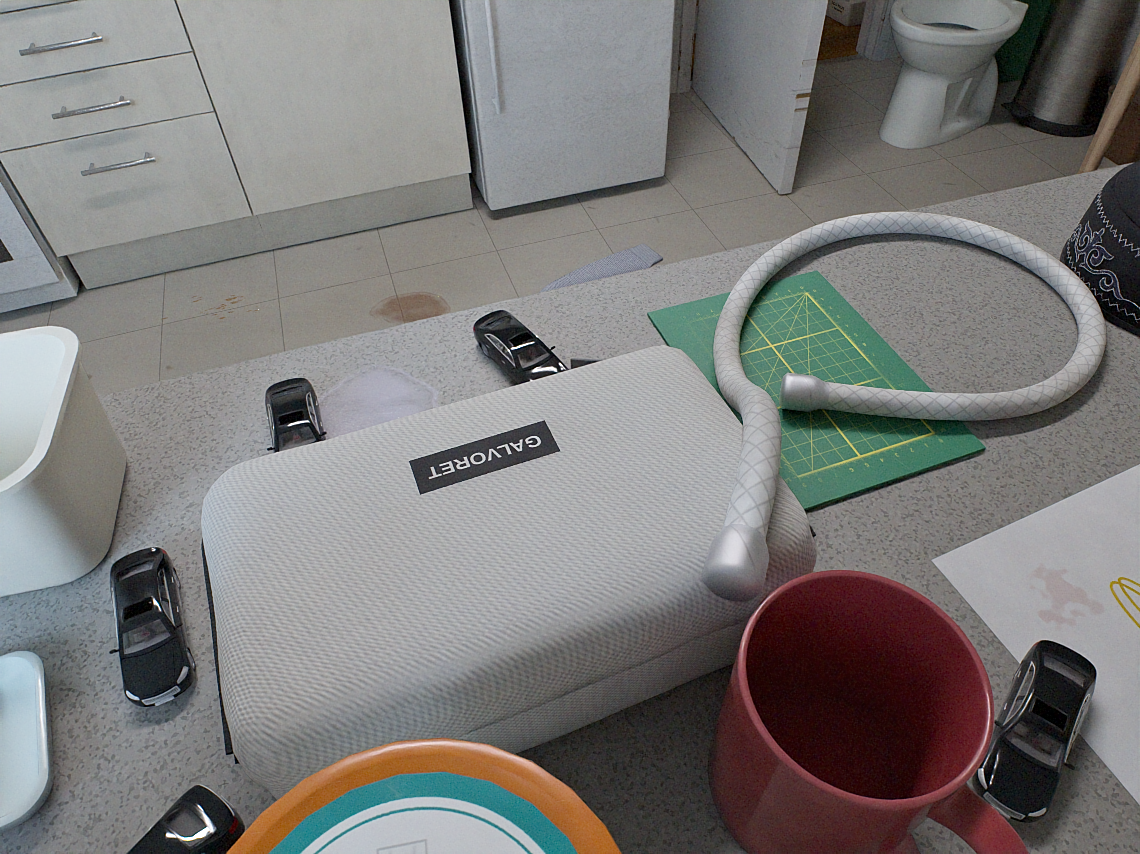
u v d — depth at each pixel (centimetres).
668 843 30.0
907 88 241.9
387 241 219.2
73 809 31.1
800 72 203.6
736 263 55.8
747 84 236.1
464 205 228.3
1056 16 237.9
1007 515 40.3
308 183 200.9
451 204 226.6
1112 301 50.3
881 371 47.5
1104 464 42.4
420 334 51.2
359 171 203.3
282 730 24.7
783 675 32.9
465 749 20.1
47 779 30.6
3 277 187.7
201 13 165.5
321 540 29.4
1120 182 52.3
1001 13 233.8
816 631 30.0
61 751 32.8
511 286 203.5
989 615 36.3
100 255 202.0
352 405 46.8
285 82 181.5
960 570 38.1
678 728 33.1
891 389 44.1
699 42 265.9
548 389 34.8
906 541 39.3
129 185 185.8
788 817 24.8
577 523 29.7
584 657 27.4
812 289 53.1
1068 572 37.8
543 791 19.3
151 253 206.4
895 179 237.0
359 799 19.4
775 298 52.5
